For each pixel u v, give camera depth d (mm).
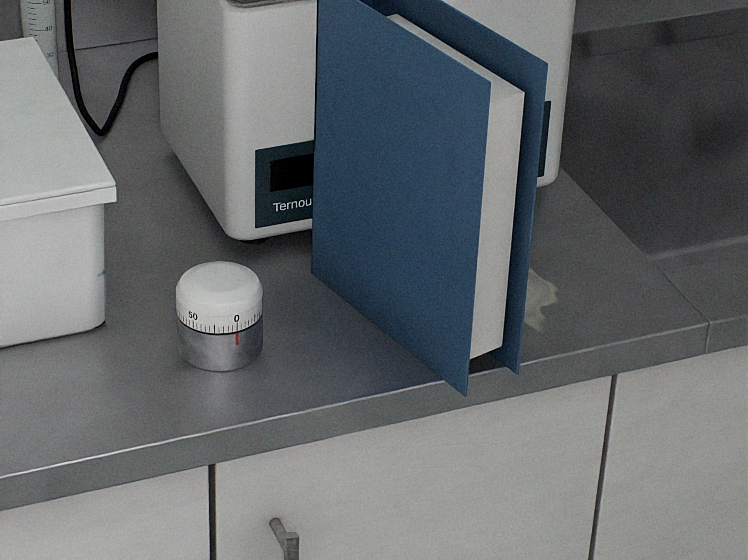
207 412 1325
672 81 1924
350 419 1350
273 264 1484
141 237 1510
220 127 1445
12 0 1724
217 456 1321
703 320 1441
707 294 1470
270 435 1330
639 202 1988
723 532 1595
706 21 1899
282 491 1379
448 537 1471
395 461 1406
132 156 1616
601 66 1881
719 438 1530
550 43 1494
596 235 1536
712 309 1453
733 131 1989
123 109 1684
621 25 1862
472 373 1374
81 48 1776
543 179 1565
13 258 1335
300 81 1424
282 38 1399
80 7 1753
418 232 1332
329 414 1340
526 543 1509
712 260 2032
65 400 1330
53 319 1378
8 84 1440
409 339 1386
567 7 1482
